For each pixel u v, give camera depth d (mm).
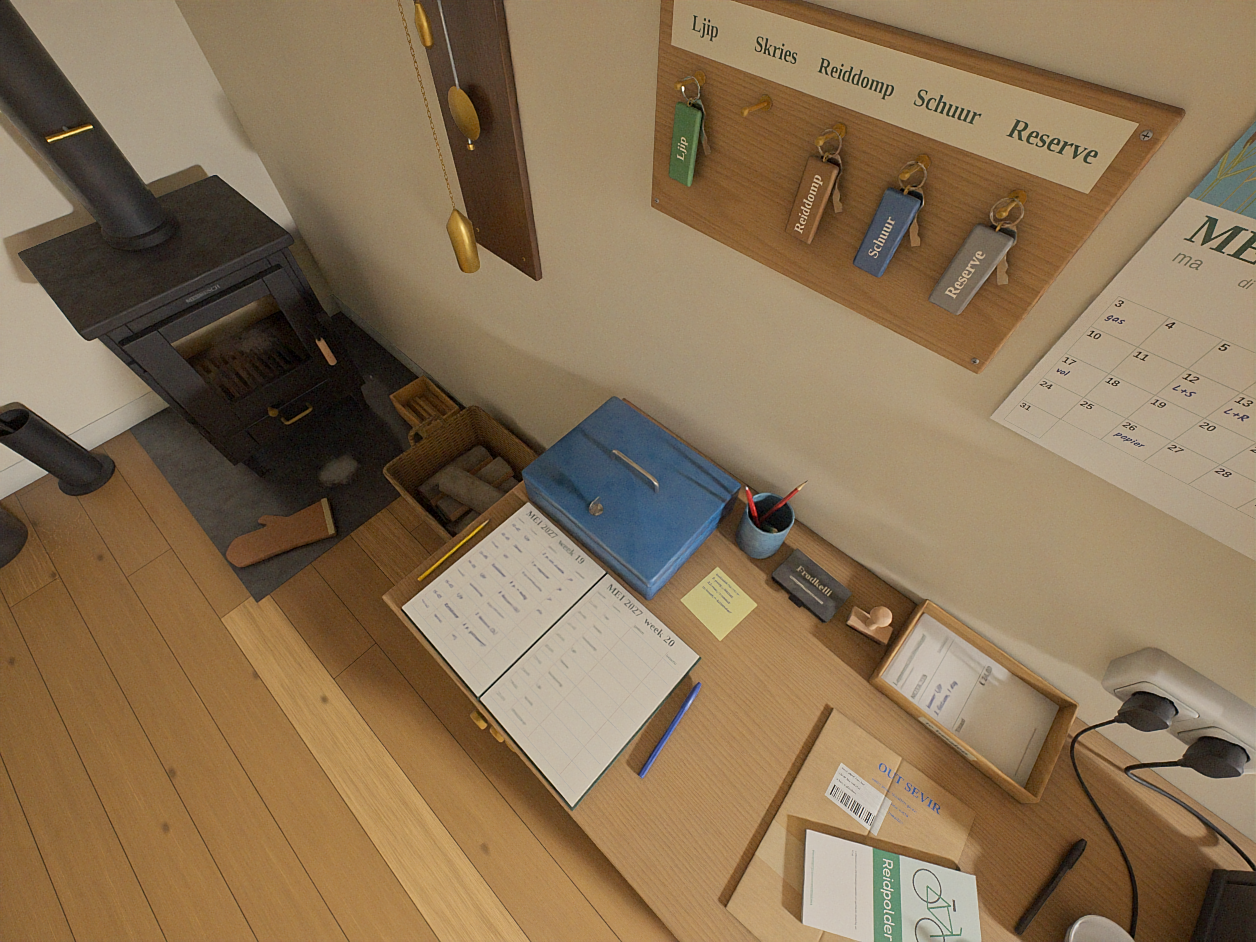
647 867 707
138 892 1286
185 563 1746
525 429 1713
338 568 1737
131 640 1611
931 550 806
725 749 782
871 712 809
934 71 440
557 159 839
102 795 1394
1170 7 352
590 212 863
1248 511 489
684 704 804
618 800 747
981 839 724
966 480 686
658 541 865
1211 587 560
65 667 1568
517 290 1187
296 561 1747
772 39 508
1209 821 730
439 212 1212
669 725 794
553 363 1287
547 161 858
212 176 1650
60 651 1593
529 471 938
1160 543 568
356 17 972
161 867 1313
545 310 1156
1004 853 715
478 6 733
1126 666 667
